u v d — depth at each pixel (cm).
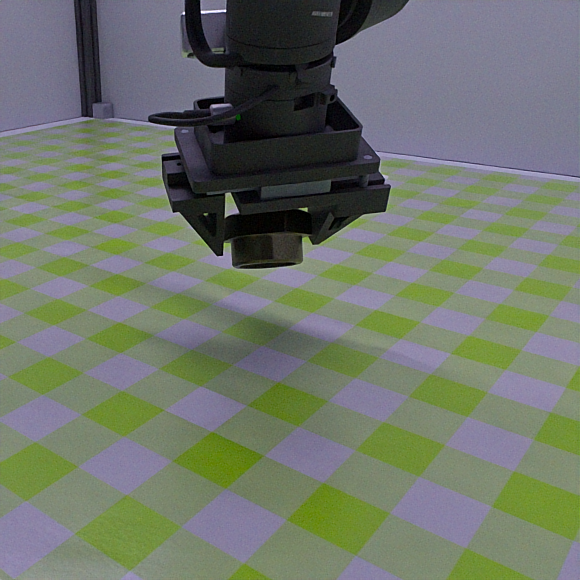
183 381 41.0
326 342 45.2
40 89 122.3
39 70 121.0
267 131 36.1
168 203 75.7
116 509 30.9
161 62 117.9
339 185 39.1
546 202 73.1
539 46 80.6
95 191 81.0
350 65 96.3
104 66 126.9
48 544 29.1
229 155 36.1
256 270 57.0
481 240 62.6
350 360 42.9
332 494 31.6
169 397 39.4
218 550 28.5
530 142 84.8
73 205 75.8
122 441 35.6
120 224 69.2
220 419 37.3
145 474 33.1
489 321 47.5
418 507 30.7
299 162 37.0
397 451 34.4
